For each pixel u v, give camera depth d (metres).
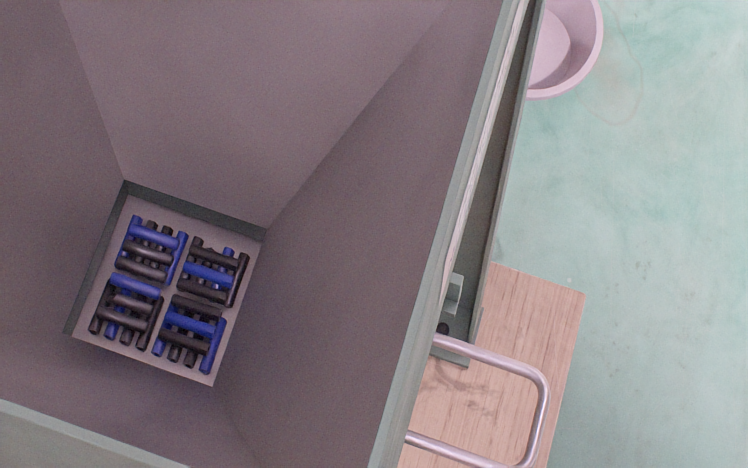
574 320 0.866
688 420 1.690
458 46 0.520
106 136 0.620
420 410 0.838
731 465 1.669
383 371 0.451
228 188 0.617
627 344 1.727
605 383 1.705
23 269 0.580
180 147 0.614
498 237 1.779
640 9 1.927
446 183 0.474
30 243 0.583
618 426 1.683
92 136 0.613
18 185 0.577
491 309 0.867
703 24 1.921
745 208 1.809
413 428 0.834
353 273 0.511
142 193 0.636
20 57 0.577
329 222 0.556
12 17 0.573
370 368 0.461
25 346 0.560
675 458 1.670
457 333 0.855
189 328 0.609
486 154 0.703
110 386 0.543
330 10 0.564
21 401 0.490
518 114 0.623
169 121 0.609
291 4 0.567
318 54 0.575
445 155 0.485
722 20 1.925
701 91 1.878
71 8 0.595
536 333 0.861
